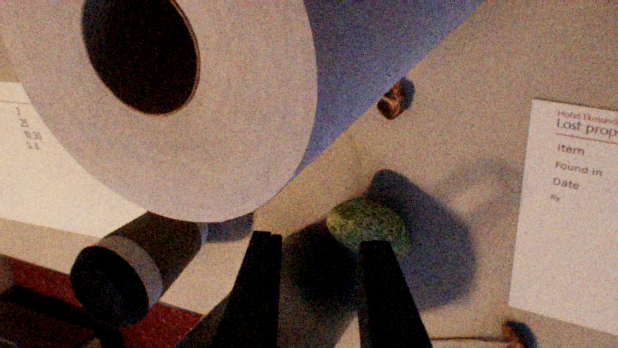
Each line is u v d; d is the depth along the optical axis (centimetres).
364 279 12.4
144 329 232.3
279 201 54.6
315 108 20.5
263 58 20.6
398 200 49.3
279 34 20.0
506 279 47.9
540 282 46.7
